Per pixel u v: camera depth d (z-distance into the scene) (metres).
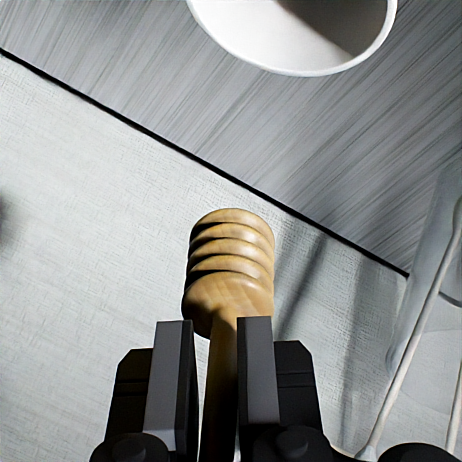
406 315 0.446
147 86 0.389
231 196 0.430
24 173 0.387
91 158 0.405
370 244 0.432
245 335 0.177
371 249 0.435
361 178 0.398
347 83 0.358
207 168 0.431
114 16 0.363
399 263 0.437
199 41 0.361
